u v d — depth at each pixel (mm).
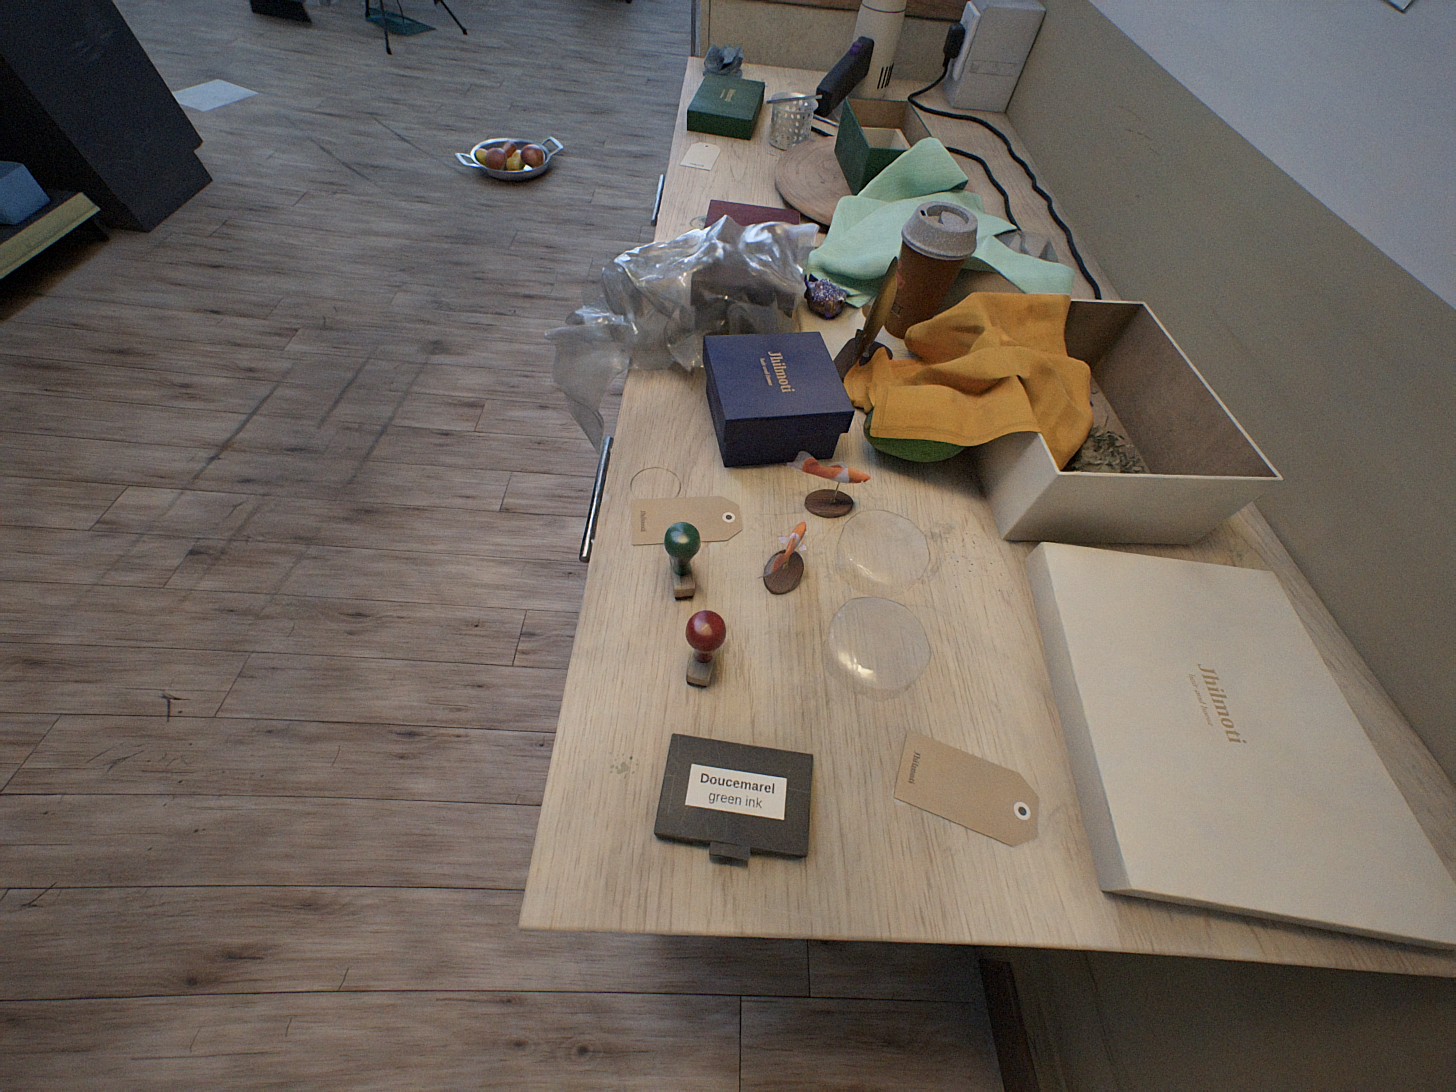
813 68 1143
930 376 523
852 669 407
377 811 1005
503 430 1552
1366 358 462
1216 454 477
